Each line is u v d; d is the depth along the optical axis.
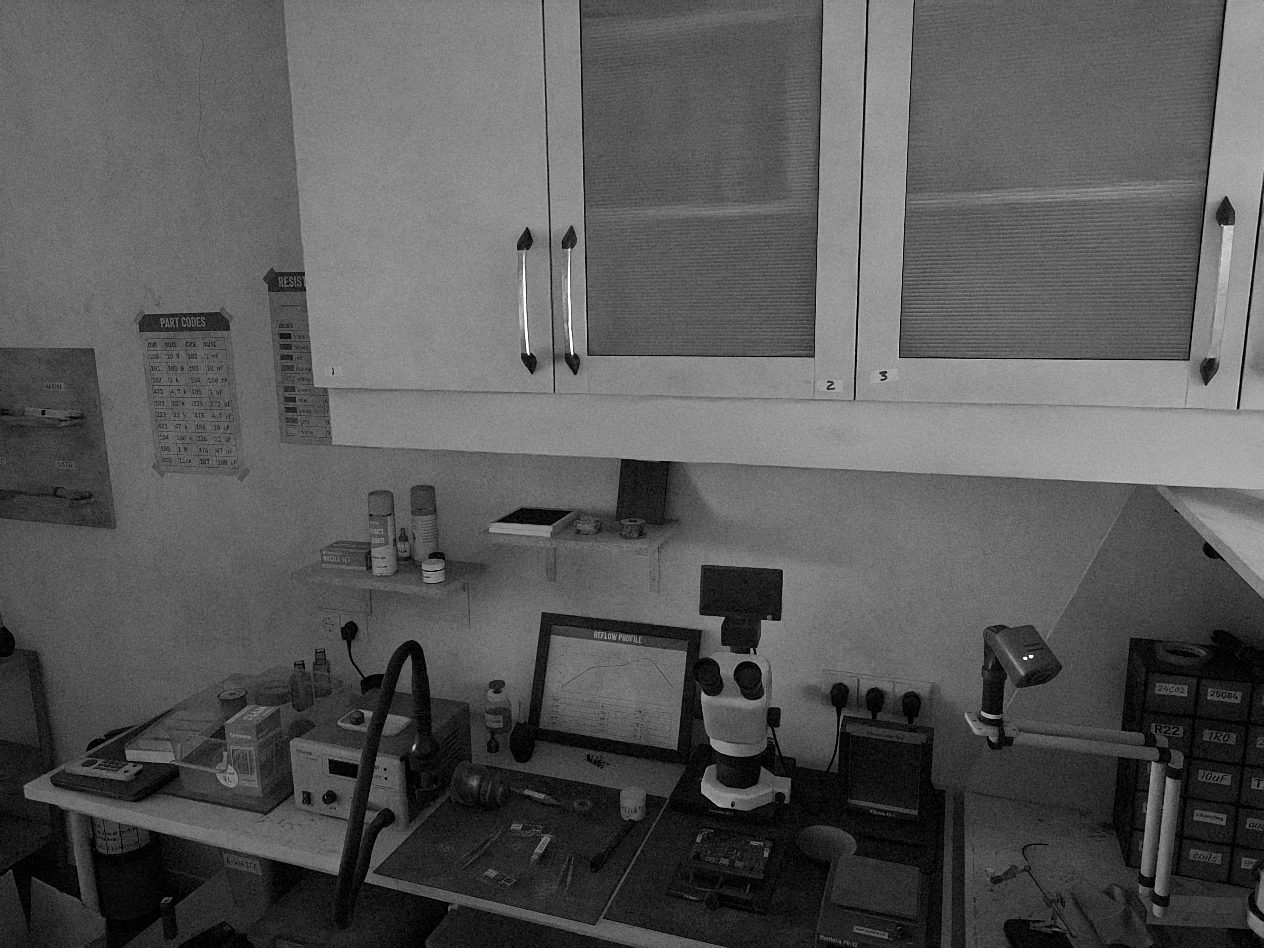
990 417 1.439
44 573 2.692
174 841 2.715
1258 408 1.287
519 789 1.861
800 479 1.865
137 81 2.248
